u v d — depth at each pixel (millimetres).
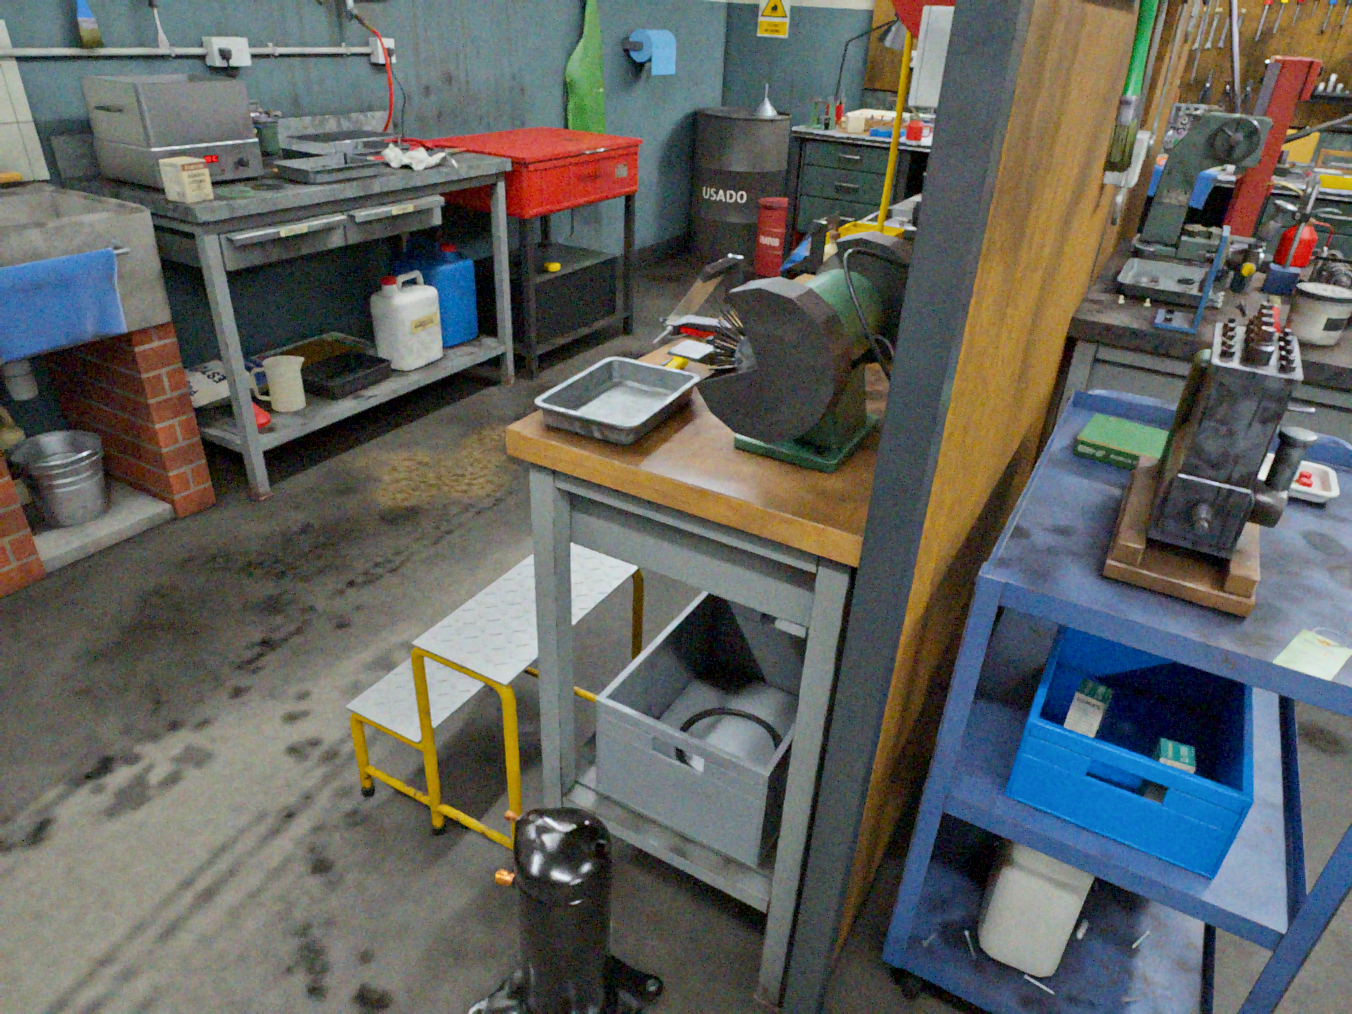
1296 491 1281
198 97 2414
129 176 2439
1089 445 1370
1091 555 1124
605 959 1292
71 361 2542
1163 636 937
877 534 904
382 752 1847
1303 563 1133
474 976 1433
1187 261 2223
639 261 5342
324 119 3190
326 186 2609
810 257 1198
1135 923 1436
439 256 3404
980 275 816
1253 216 2328
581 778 1498
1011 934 1323
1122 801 1121
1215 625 1003
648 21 4747
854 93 5245
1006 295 977
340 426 3221
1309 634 995
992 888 1340
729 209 5290
